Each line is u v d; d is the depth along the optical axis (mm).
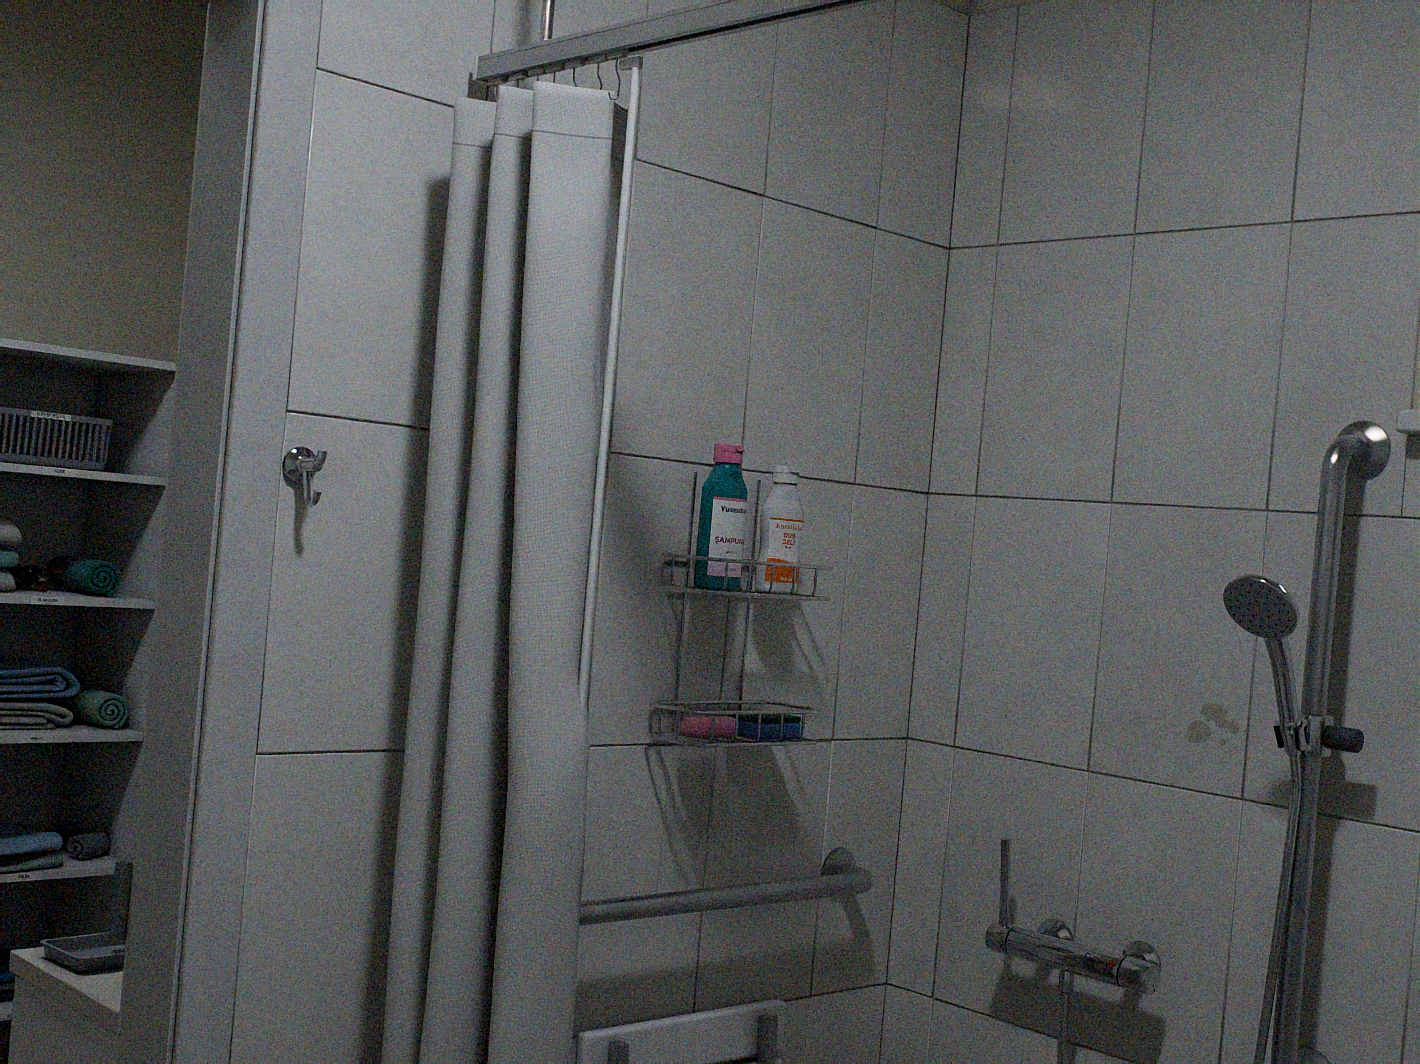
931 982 2786
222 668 1992
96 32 4205
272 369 2014
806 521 2659
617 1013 2450
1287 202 2427
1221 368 2484
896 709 2832
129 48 4264
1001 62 2805
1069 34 2713
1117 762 2566
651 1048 2459
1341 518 2261
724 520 2421
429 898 2048
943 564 2824
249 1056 2052
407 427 2157
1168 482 2534
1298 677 2370
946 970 2766
